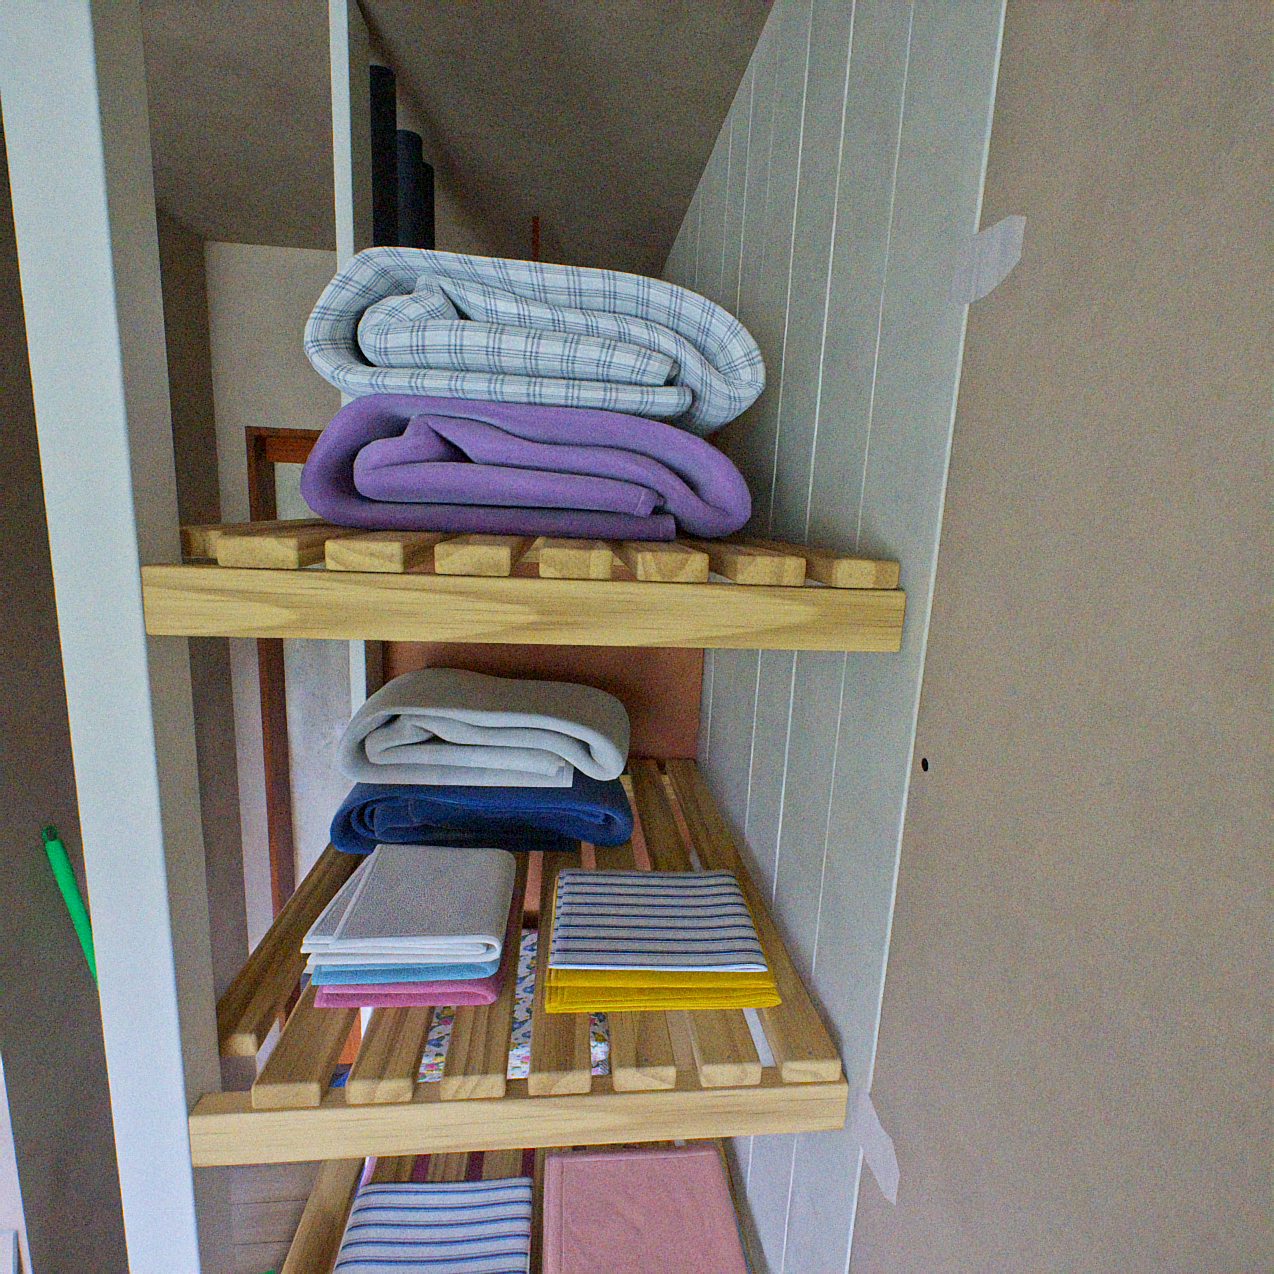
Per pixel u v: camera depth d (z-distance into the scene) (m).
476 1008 0.515
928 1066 0.390
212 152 1.164
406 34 0.844
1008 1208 0.319
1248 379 0.217
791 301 0.670
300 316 1.633
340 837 0.726
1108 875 0.267
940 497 0.394
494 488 0.503
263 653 1.767
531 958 0.947
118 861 0.400
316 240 1.550
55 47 0.325
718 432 0.979
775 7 0.752
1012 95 0.338
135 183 0.361
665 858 0.748
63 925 1.190
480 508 0.525
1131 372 0.262
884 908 0.447
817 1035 0.504
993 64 0.354
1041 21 0.318
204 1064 0.456
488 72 0.912
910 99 0.441
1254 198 0.216
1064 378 0.297
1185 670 0.236
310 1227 0.688
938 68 0.408
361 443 0.523
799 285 0.648
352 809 0.754
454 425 0.511
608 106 0.977
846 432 0.530
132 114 0.357
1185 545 0.237
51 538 0.364
